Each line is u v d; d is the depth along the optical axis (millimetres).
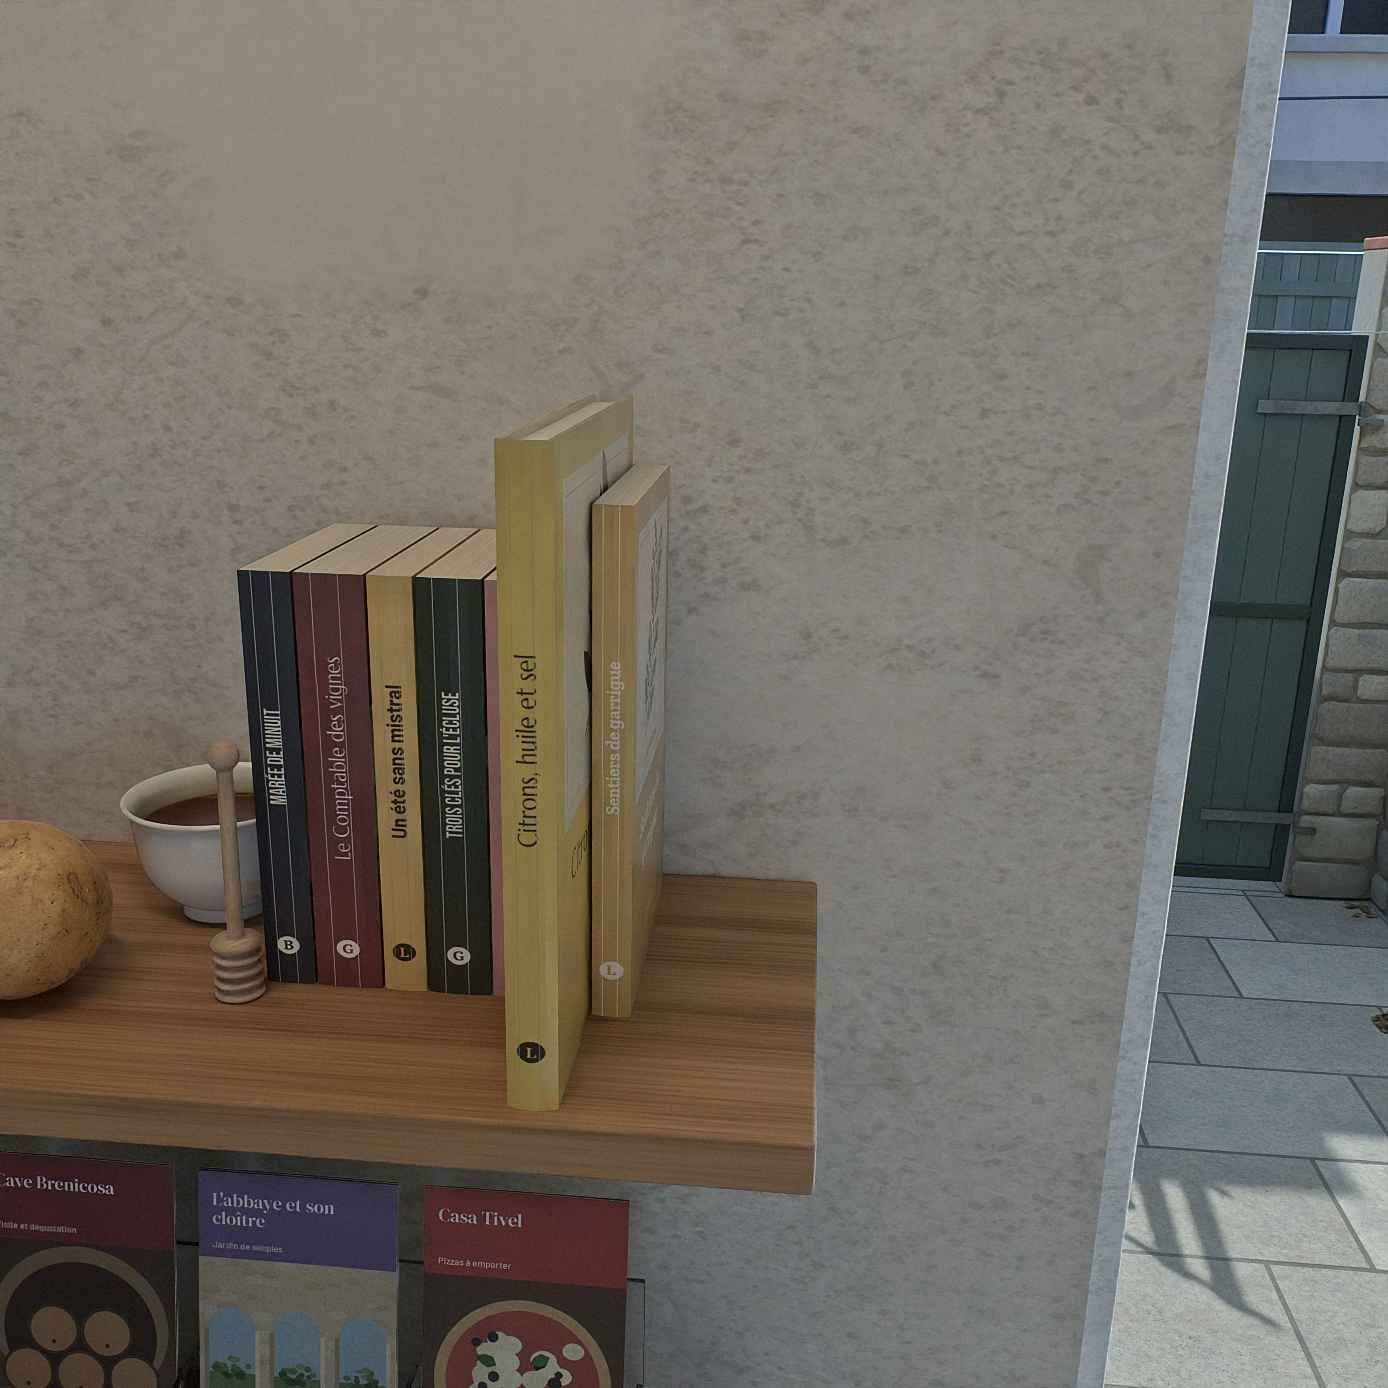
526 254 615
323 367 639
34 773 714
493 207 611
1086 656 644
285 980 577
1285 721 4143
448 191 611
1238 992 3699
